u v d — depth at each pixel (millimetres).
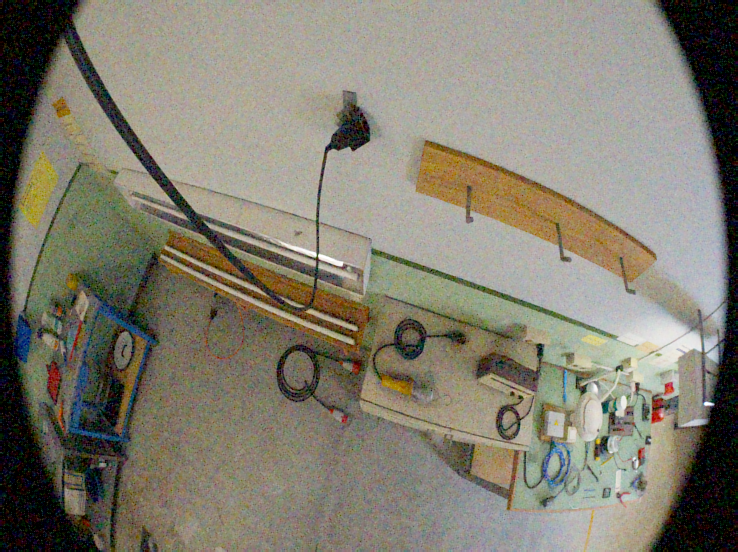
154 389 1887
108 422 1568
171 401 1866
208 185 919
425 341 1089
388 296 1170
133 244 2040
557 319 847
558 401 1105
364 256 833
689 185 251
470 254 749
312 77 471
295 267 1034
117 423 1565
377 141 554
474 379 1026
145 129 732
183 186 955
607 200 420
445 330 1107
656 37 148
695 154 201
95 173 1260
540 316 874
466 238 702
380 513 1639
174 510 1498
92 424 1484
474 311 1016
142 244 2165
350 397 1969
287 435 1843
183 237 1497
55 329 1070
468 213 505
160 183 147
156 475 1590
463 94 408
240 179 825
